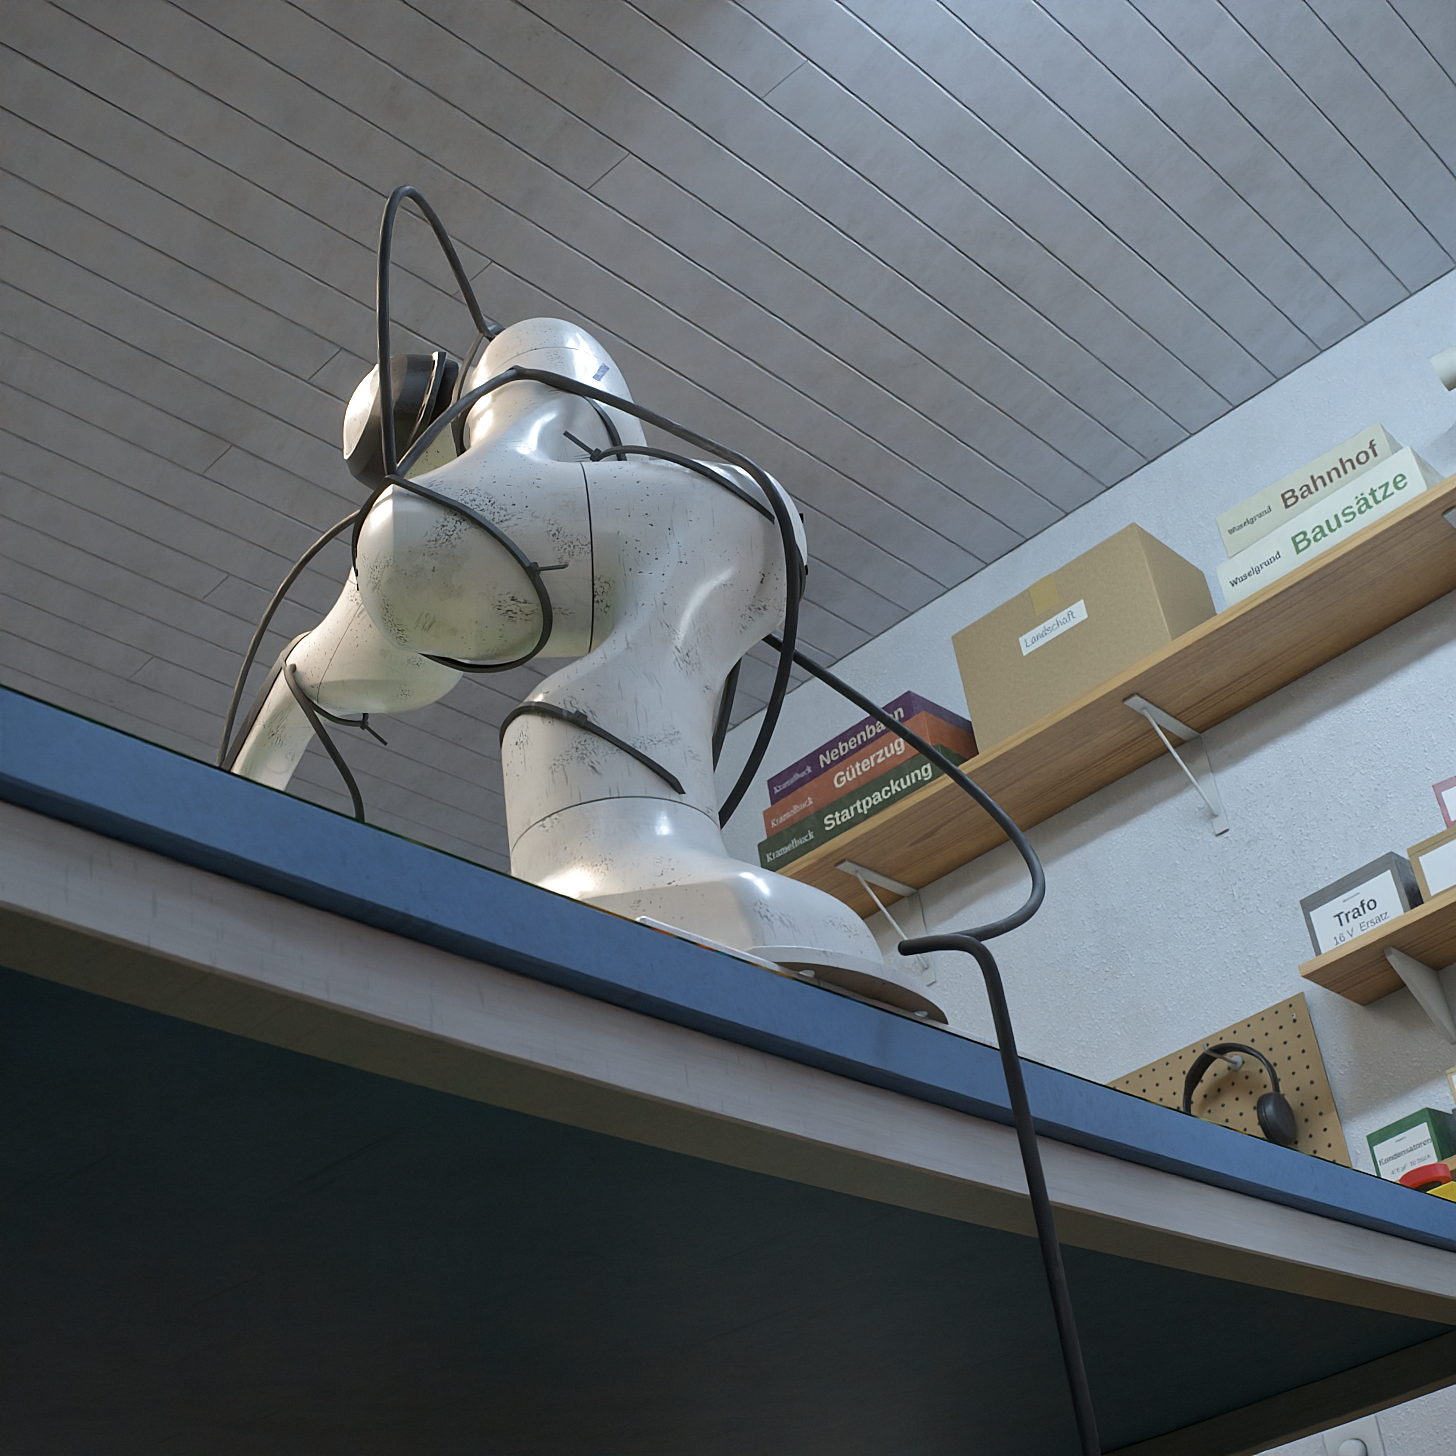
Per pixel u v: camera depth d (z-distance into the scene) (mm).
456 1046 677
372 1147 838
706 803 1017
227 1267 947
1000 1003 833
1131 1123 982
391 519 1079
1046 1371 1345
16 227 2642
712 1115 760
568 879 962
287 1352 1079
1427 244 3047
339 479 3188
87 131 2525
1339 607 2921
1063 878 3277
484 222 2776
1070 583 3167
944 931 3418
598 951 739
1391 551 2816
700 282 2935
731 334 3037
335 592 3432
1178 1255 1019
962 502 3459
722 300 2973
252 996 627
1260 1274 1081
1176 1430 1605
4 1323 990
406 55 2510
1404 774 2889
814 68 2622
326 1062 760
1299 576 2848
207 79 2489
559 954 721
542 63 2554
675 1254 1009
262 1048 743
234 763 1546
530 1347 1122
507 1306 1049
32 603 3333
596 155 2702
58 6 2353
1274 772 3054
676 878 914
